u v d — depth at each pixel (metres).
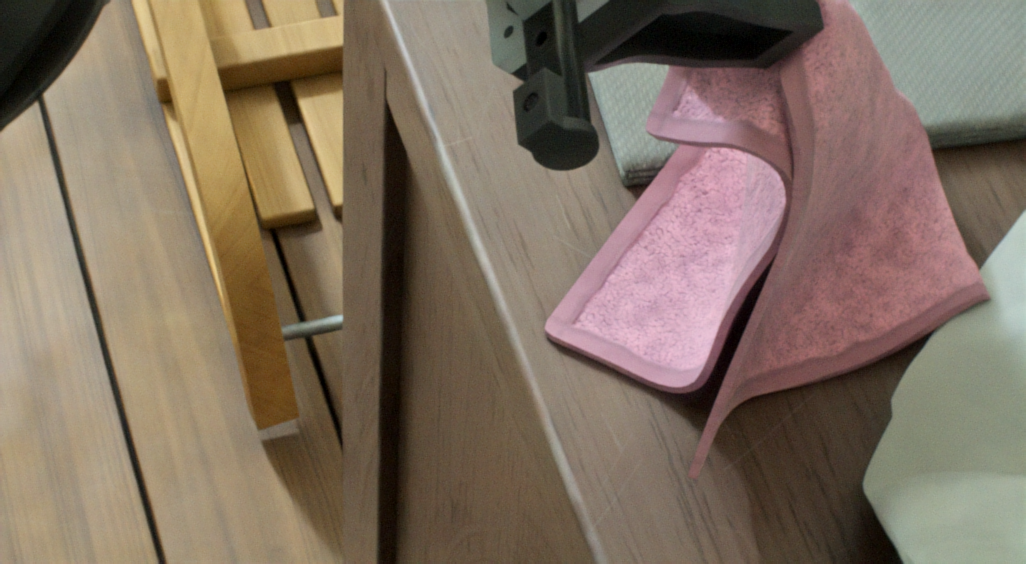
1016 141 0.743
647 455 0.664
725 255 0.705
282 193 1.808
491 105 0.740
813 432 0.672
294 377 1.723
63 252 1.782
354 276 0.974
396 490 1.028
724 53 0.583
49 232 1.793
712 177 0.718
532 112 0.498
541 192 0.720
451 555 0.943
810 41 0.596
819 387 0.681
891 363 0.688
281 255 1.805
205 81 1.606
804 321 0.685
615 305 0.692
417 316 0.913
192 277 1.774
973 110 0.740
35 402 1.698
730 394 0.657
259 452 1.683
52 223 1.799
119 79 1.890
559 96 0.499
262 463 1.677
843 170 0.630
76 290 1.761
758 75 0.605
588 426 0.669
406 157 0.875
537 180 0.723
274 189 1.810
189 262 1.782
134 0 1.924
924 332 0.686
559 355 0.684
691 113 0.612
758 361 0.675
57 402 1.700
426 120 0.737
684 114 0.613
